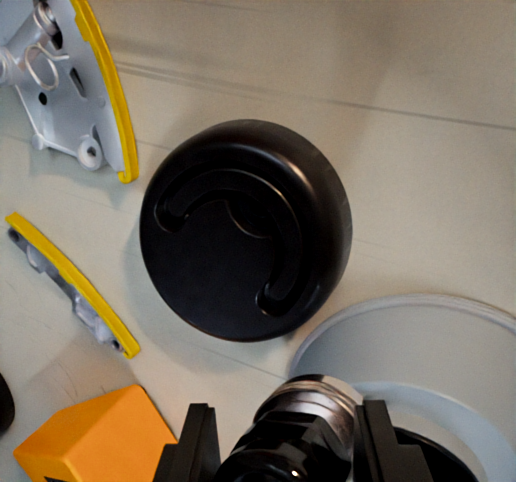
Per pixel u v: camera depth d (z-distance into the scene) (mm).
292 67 212
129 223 289
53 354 385
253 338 261
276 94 220
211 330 271
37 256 332
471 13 180
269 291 243
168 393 345
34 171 304
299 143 217
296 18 203
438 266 223
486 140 194
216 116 236
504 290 216
